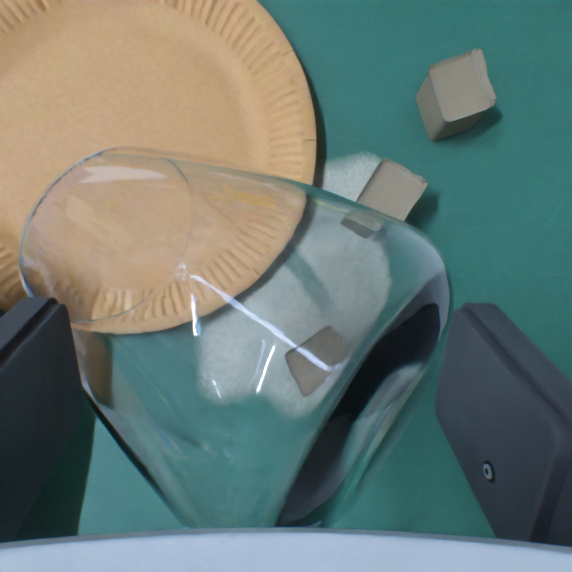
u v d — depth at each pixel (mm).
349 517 264
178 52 299
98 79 297
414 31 301
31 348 87
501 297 279
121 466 268
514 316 278
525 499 79
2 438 80
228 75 297
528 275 281
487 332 92
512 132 292
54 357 96
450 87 270
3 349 83
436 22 301
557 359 275
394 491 266
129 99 295
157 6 298
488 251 283
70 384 104
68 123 293
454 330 103
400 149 291
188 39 300
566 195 287
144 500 266
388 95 296
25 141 292
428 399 272
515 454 81
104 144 292
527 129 292
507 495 84
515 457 81
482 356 91
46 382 94
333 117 294
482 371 91
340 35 301
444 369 108
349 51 300
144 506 266
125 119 294
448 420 107
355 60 299
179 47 300
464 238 284
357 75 298
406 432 270
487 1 302
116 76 297
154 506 266
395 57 299
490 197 287
